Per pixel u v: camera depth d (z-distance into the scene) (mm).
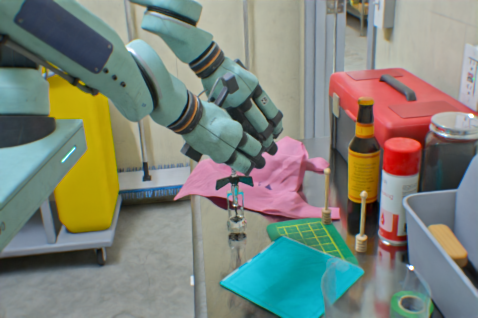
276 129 930
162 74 672
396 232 966
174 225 2885
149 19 811
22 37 552
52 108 2264
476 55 1027
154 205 3101
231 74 784
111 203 2501
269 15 2814
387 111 1079
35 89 1151
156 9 810
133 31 2764
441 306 793
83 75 617
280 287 869
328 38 2673
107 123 2539
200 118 749
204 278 904
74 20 571
